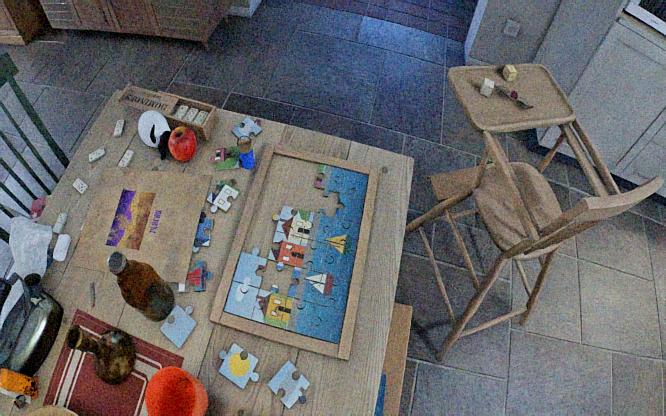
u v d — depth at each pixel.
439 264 1.567
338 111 1.946
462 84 0.998
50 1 1.921
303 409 0.598
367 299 0.697
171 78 2.029
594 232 1.686
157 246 0.720
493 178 1.101
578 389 1.311
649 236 1.697
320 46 2.204
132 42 2.200
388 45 2.249
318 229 0.748
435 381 1.335
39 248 0.634
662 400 1.258
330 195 0.793
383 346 0.656
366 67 2.130
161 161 0.821
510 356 1.384
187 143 0.778
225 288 0.677
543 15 1.751
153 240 0.726
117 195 0.765
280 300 0.676
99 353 0.544
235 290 0.679
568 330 1.437
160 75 2.041
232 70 2.069
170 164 0.818
